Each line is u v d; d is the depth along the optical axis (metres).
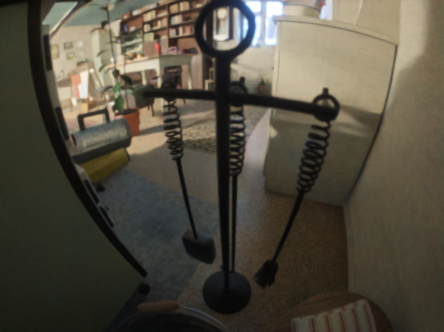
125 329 0.193
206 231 0.711
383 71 0.457
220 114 0.163
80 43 3.150
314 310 0.219
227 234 0.270
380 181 0.508
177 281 0.506
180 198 0.877
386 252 0.343
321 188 0.818
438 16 0.133
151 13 2.945
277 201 0.875
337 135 0.664
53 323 0.108
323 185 0.806
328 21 0.450
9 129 0.094
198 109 2.275
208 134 1.561
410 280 0.198
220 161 0.192
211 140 1.457
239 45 0.127
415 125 0.329
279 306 0.434
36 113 0.128
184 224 0.736
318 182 0.809
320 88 0.601
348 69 0.519
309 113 0.135
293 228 0.724
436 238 0.175
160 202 0.843
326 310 0.214
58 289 0.149
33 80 0.111
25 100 0.108
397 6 0.291
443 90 0.197
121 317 0.346
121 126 1.013
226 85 0.149
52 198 0.166
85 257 0.221
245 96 0.148
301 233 0.698
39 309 0.095
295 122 0.712
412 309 0.142
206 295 0.463
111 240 0.286
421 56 0.261
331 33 0.476
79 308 0.180
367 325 0.158
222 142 0.179
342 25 0.437
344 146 0.672
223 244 0.287
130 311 0.374
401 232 0.309
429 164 0.256
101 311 0.233
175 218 0.762
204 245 0.398
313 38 0.513
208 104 2.504
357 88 0.538
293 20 0.498
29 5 0.056
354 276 0.450
